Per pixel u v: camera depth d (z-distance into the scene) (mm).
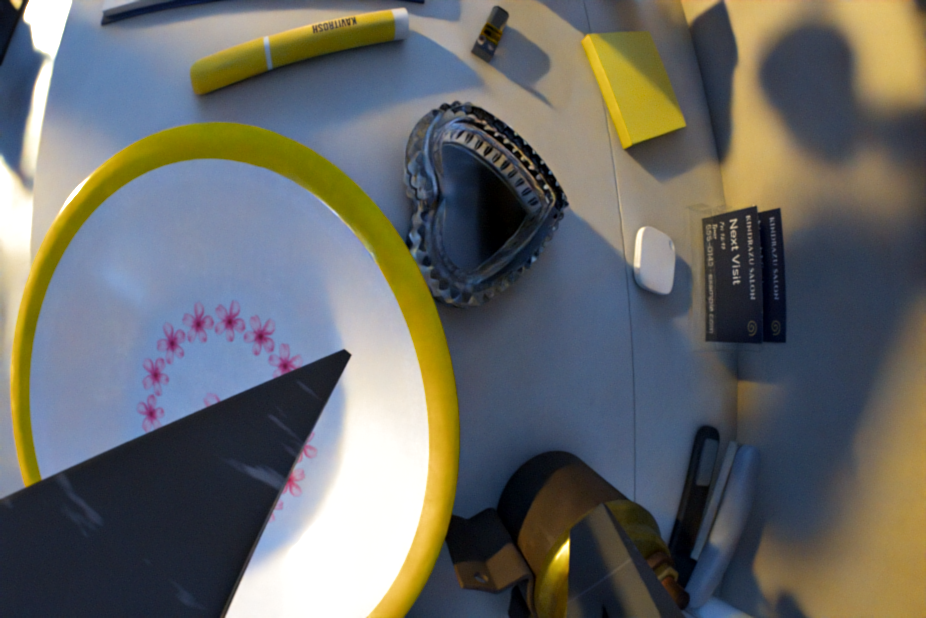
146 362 147
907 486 142
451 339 210
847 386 200
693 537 276
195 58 158
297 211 146
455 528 192
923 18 91
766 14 218
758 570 270
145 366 147
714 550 231
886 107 142
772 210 230
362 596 151
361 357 170
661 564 139
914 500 134
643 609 57
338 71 188
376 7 195
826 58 179
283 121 178
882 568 149
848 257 195
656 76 261
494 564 167
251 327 168
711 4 267
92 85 132
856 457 189
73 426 113
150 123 150
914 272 142
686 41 296
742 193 284
